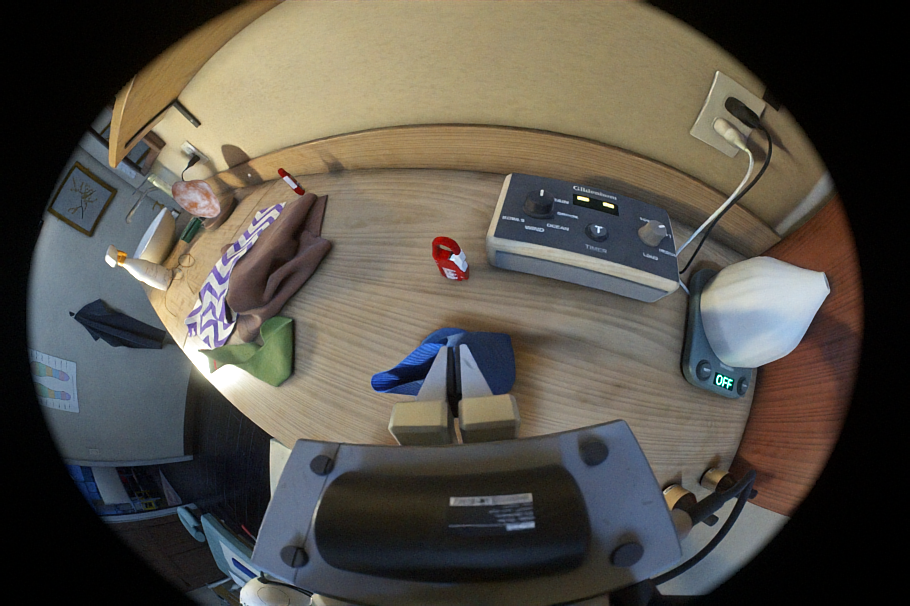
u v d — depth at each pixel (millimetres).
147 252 373
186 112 139
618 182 230
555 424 202
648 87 84
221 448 1164
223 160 358
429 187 316
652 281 170
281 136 290
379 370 248
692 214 205
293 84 164
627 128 154
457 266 224
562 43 75
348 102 214
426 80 169
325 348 266
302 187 369
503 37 87
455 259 213
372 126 265
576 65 99
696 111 73
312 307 287
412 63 142
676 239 229
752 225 138
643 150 172
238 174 407
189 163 303
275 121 245
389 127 258
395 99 207
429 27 83
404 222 301
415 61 138
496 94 175
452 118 230
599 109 147
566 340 224
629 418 187
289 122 252
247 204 426
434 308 258
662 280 166
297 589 93
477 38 94
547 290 243
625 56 59
